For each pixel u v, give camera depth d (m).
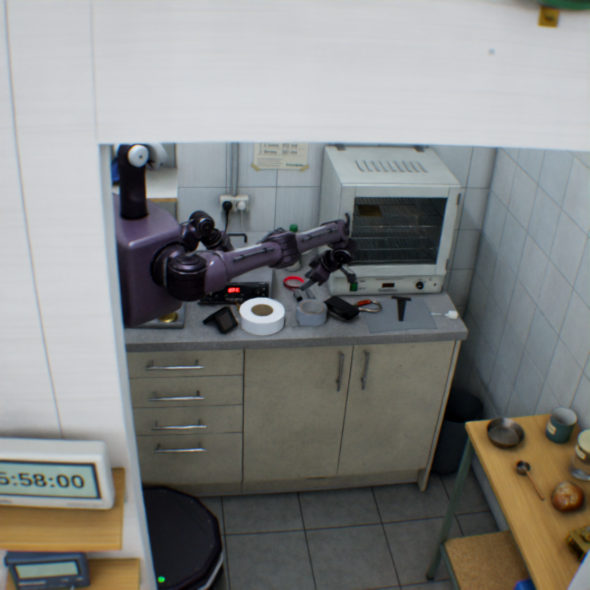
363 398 2.722
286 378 2.613
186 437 2.699
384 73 0.735
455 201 2.553
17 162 0.723
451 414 3.237
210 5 0.671
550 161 2.436
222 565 2.559
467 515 2.962
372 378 2.675
